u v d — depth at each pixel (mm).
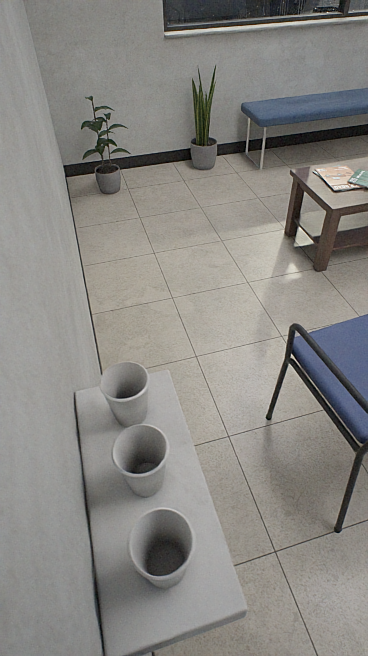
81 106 3079
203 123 3233
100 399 655
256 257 2572
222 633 1235
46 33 2726
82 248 2674
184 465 575
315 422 1738
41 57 2807
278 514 1476
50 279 716
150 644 435
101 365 1977
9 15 1138
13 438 287
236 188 3216
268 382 1889
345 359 1361
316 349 1173
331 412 1271
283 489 1539
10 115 669
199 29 3016
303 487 1543
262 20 3107
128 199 3122
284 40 3166
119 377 612
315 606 1279
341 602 1285
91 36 2806
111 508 535
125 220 2909
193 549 421
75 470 525
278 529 1440
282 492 1531
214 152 3358
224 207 3013
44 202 931
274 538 1420
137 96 3141
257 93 3381
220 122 3458
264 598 1296
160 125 3336
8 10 1142
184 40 2978
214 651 1206
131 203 3078
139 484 502
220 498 1520
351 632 1232
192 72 3136
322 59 3344
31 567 263
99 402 651
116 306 2273
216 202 3067
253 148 3698
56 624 290
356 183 2283
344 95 3431
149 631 442
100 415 634
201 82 3203
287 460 1620
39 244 672
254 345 2051
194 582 474
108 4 2715
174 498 542
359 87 3595
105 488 553
